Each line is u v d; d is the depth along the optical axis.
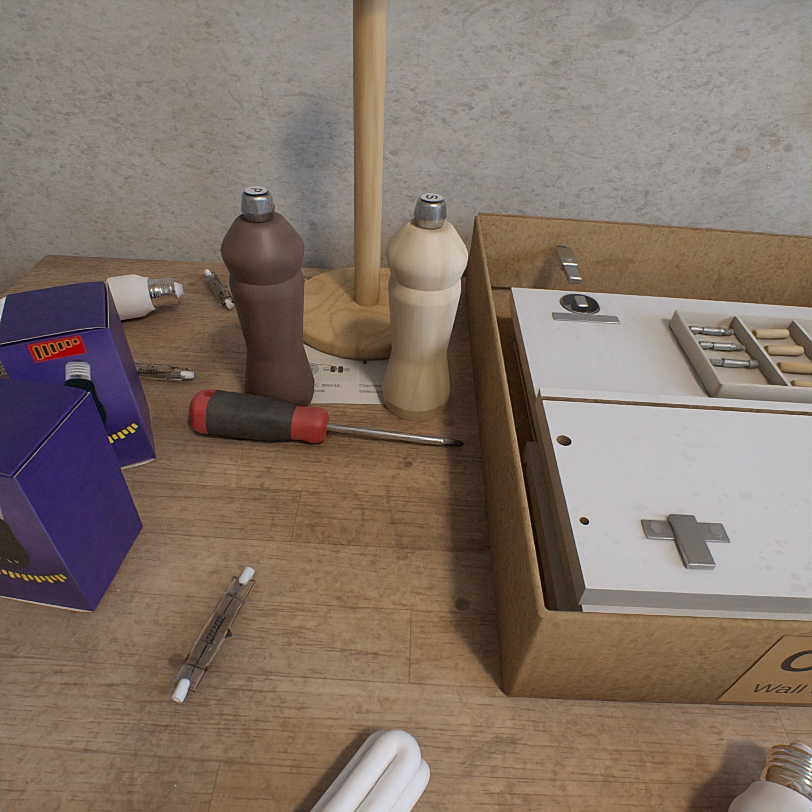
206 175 0.582
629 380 0.412
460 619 0.322
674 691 0.279
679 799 0.257
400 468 0.408
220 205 0.603
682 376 0.419
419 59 0.506
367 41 0.394
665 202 0.584
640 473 0.322
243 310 0.384
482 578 0.343
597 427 0.350
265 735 0.271
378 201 0.475
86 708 0.276
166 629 0.309
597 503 0.303
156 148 0.565
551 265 0.578
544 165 0.564
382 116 0.433
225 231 0.623
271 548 0.352
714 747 0.275
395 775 0.234
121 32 0.498
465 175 0.574
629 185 0.574
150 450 0.394
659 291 0.590
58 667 0.290
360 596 0.330
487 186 0.580
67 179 0.589
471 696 0.290
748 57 0.494
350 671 0.297
